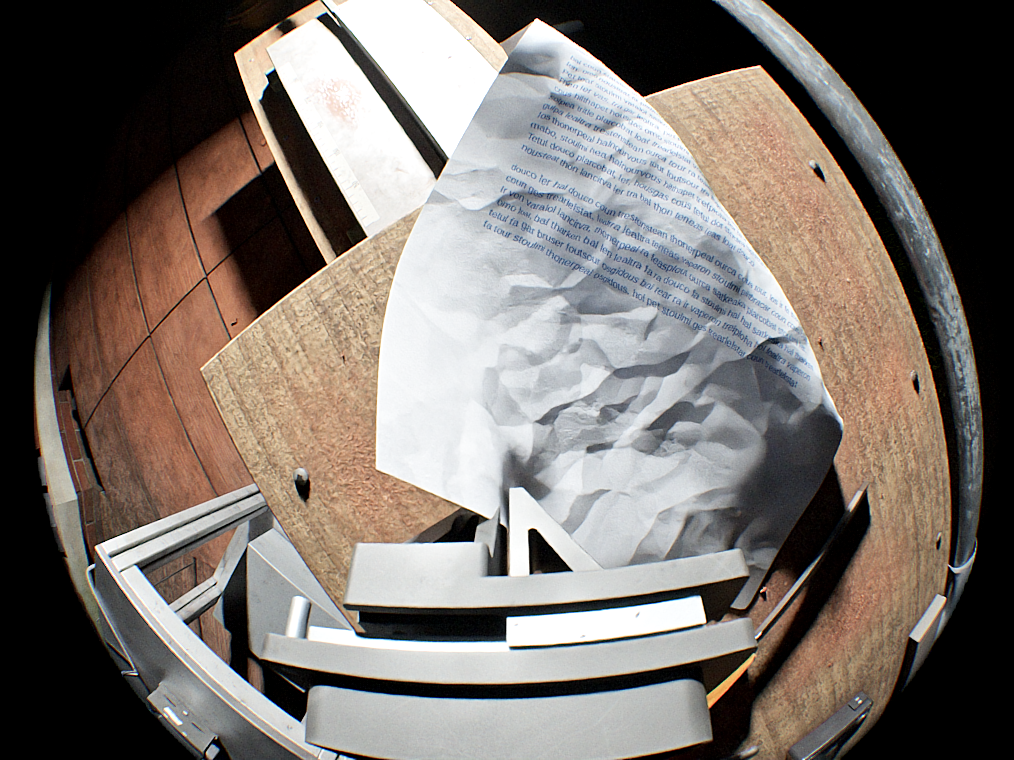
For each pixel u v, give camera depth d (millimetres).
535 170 173
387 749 66
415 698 75
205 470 881
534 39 162
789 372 179
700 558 91
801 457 187
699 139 201
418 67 416
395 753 65
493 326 172
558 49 164
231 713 282
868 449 206
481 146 169
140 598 297
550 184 174
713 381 185
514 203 174
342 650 80
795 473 191
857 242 205
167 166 858
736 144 202
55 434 635
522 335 176
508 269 175
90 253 850
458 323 161
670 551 197
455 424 136
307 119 412
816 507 206
